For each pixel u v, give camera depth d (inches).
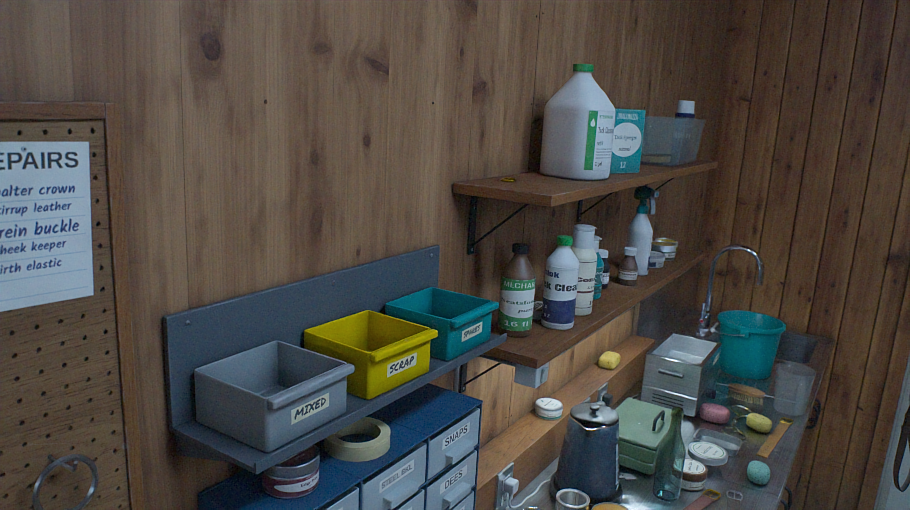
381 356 39.14
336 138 42.58
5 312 27.03
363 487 40.77
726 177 124.15
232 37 34.88
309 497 38.21
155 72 31.68
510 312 56.64
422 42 48.16
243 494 38.10
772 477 72.00
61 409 29.68
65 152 27.97
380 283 48.02
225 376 37.22
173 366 34.71
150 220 32.81
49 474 29.67
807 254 118.74
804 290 119.95
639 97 87.54
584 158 59.29
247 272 38.41
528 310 56.82
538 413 73.23
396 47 45.88
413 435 45.91
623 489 68.55
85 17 28.52
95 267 29.96
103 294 30.49
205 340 36.15
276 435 33.54
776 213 120.43
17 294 27.30
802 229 118.53
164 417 35.35
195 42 33.15
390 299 49.32
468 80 53.84
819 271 118.11
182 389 35.42
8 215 26.51
